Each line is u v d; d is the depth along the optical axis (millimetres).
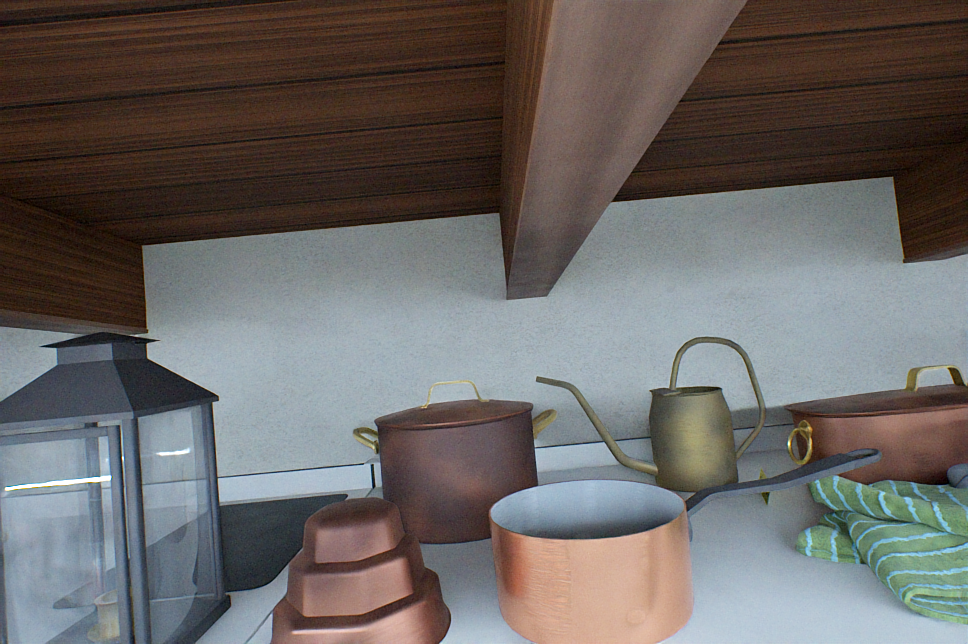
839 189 992
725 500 678
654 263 986
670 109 292
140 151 626
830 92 639
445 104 584
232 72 491
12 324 760
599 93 268
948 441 628
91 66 464
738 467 827
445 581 517
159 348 979
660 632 378
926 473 626
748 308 982
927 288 984
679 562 396
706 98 625
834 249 987
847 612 399
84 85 490
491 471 621
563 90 262
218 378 977
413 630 391
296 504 845
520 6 340
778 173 916
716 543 547
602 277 985
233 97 532
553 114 285
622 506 514
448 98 572
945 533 452
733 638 380
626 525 511
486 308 983
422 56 494
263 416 974
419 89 549
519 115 415
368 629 374
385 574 399
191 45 449
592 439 971
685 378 976
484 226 990
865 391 975
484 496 616
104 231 892
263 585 545
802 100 653
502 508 489
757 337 980
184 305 983
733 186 964
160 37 436
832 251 987
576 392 771
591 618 372
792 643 367
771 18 485
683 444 723
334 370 977
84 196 740
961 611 380
